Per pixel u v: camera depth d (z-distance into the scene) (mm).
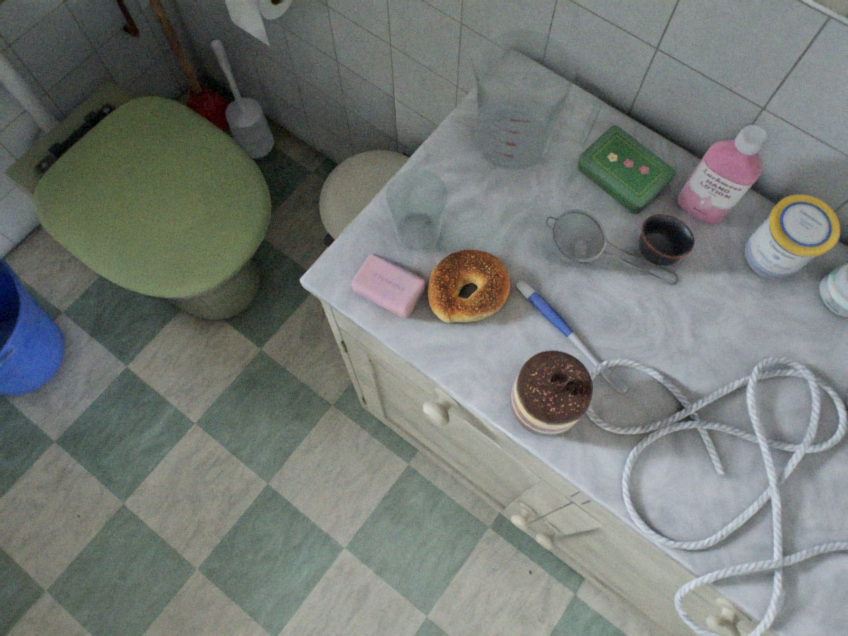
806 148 861
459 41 1133
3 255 1774
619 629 1472
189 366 1675
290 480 1579
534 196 937
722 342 863
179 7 1740
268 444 1609
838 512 790
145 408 1637
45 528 1538
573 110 988
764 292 888
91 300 1736
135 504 1558
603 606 1488
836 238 818
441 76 1244
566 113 986
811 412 832
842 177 861
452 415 1010
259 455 1599
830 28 724
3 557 1516
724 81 861
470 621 1475
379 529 1542
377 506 1560
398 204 931
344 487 1574
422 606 1485
